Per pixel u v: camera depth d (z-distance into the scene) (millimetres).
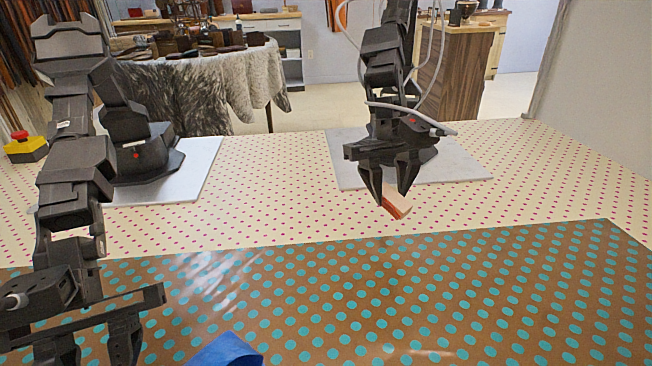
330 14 4260
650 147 742
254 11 3978
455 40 2472
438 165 828
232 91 2134
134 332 377
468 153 878
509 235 606
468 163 831
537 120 1082
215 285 529
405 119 464
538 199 701
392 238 611
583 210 663
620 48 794
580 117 921
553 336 434
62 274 279
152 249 610
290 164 879
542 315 461
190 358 426
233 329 460
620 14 788
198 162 891
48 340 327
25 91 2814
